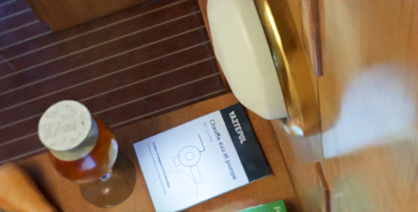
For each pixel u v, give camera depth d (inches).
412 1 7.77
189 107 43.60
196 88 84.75
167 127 43.26
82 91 87.02
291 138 30.90
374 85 11.12
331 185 21.49
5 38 92.29
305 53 17.80
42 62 89.75
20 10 93.85
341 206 20.65
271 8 18.00
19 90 88.53
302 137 20.28
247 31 18.75
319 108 18.66
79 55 89.31
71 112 36.16
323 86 16.59
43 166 43.44
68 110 36.24
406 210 11.69
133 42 88.86
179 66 86.38
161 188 41.35
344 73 13.37
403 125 10.06
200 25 88.39
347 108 14.29
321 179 22.57
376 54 10.31
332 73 14.73
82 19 90.71
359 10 10.46
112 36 89.73
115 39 89.47
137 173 42.28
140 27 89.64
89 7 89.10
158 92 85.32
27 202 40.63
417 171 10.09
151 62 87.23
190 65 86.20
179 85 85.28
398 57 9.15
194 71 85.76
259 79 19.04
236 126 42.28
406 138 10.13
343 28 12.08
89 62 88.63
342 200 19.96
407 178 10.88
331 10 12.60
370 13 9.86
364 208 16.30
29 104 87.43
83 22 91.27
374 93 11.31
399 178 11.46
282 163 41.15
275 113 20.07
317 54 15.30
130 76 86.85
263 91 19.25
